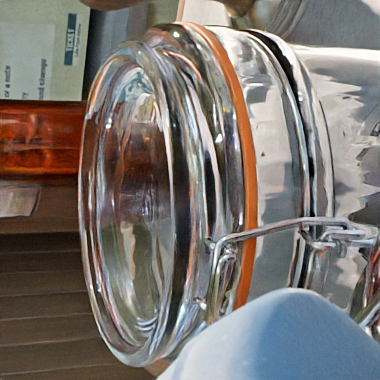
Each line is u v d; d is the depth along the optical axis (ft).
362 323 0.307
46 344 6.129
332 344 0.176
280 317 0.167
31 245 7.358
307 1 0.936
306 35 0.947
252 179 0.535
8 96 5.381
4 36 5.131
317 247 0.537
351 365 0.178
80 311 6.561
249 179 0.534
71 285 6.875
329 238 0.542
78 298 6.720
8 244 7.320
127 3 0.930
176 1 5.316
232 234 0.523
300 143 0.557
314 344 0.169
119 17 5.282
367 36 0.833
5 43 5.160
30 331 6.243
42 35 5.196
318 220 0.538
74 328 6.350
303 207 0.556
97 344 6.210
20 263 7.073
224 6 1.020
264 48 0.603
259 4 0.952
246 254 0.542
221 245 0.522
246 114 0.543
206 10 1.221
